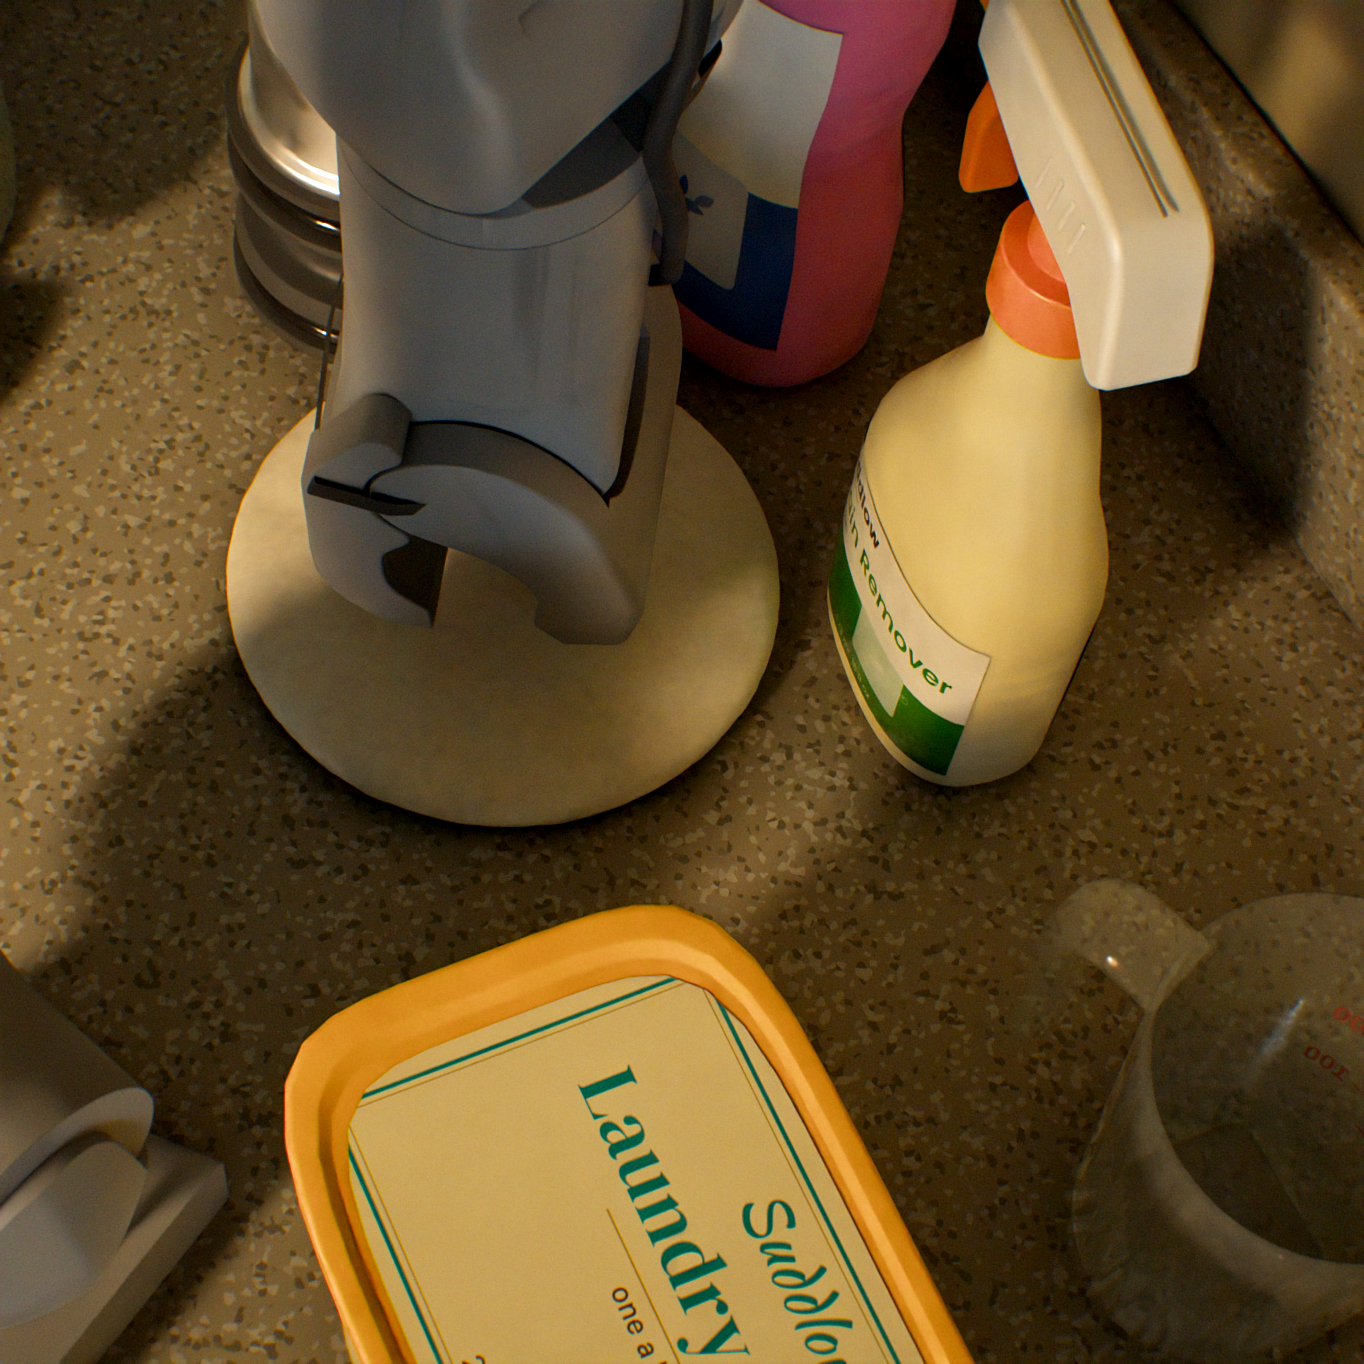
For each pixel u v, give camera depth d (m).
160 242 0.793
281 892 0.695
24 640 0.723
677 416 0.764
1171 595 0.767
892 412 0.674
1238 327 0.762
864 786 0.727
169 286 0.786
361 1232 0.533
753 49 0.671
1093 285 0.557
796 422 0.783
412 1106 0.547
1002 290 0.594
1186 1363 0.656
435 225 0.511
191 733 0.715
